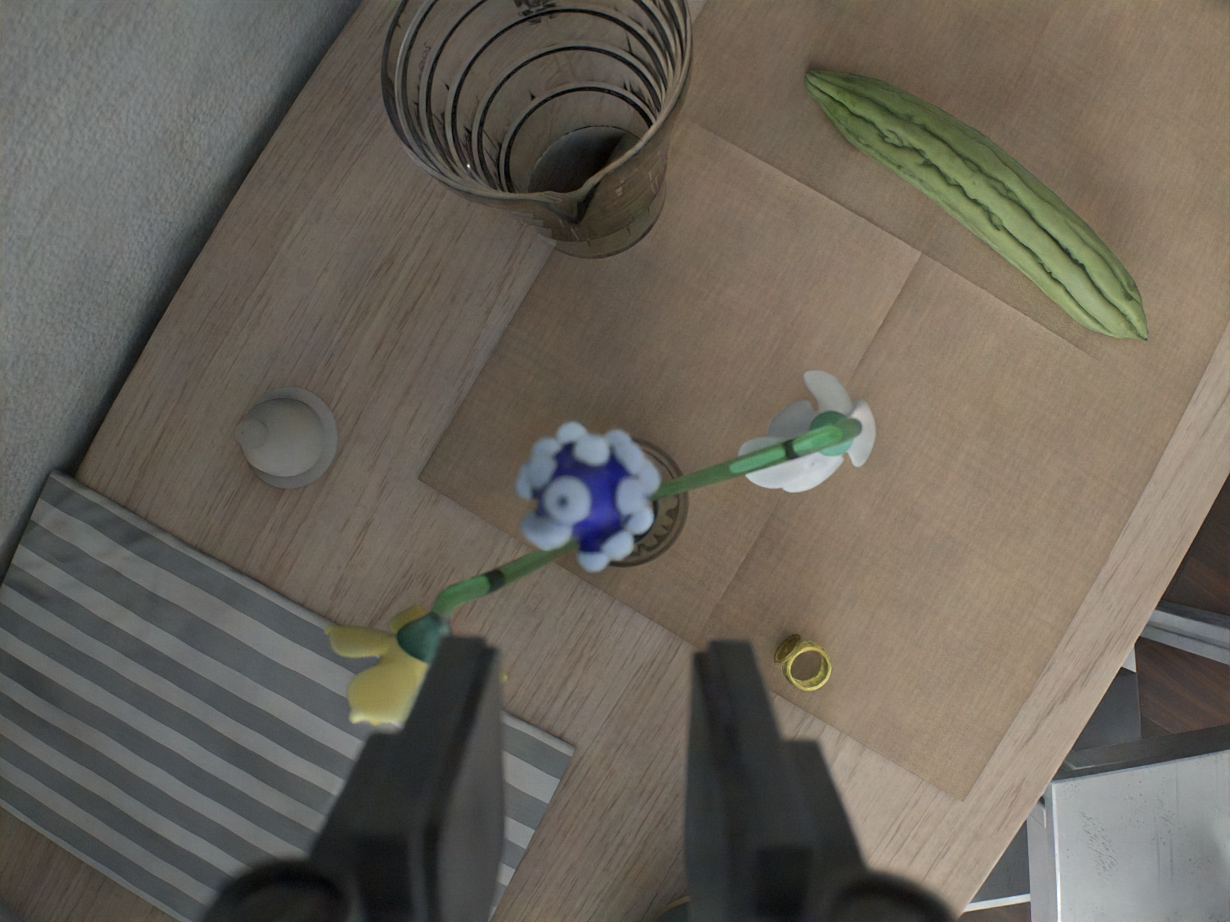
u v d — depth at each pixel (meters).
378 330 0.392
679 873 0.379
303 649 0.387
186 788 0.388
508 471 0.384
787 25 0.382
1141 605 0.371
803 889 0.065
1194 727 1.190
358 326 0.393
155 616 0.391
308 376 0.394
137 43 0.308
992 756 0.373
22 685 0.391
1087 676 0.371
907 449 0.375
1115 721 0.955
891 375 0.376
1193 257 0.369
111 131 0.323
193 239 0.414
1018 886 0.957
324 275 0.395
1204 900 0.505
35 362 0.355
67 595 0.392
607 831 0.381
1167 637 0.923
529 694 0.385
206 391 0.396
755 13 0.383
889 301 0.377
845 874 0.064
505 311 0.389
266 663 0.387
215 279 0.398
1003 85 0.376
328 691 0.386
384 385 0.392
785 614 0.376
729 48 0.383
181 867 0.387
